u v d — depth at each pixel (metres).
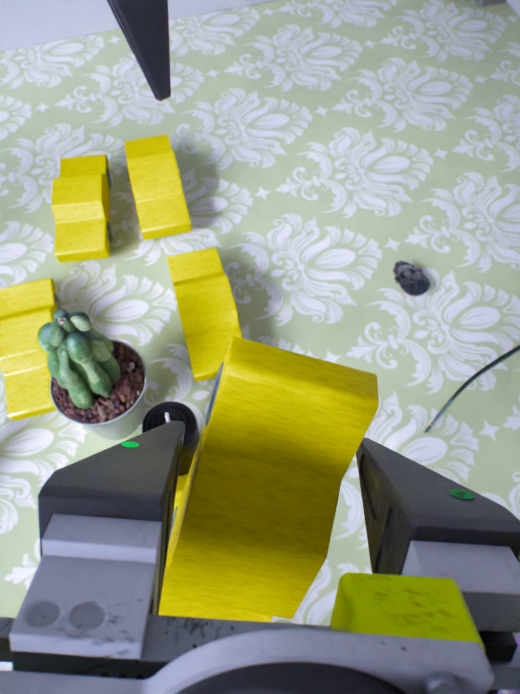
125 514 0.124
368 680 0.093
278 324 0.487
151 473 0.139
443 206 0.550
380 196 0.556
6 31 0.645
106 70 0.644
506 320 0.490
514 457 0.433
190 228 0.515
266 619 0.209
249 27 0.683
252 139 0.592
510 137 0.597
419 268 0.506
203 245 0.526
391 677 0.094
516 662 0.125
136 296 0.500
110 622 0.105
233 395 0.158
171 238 0.530
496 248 0.527
